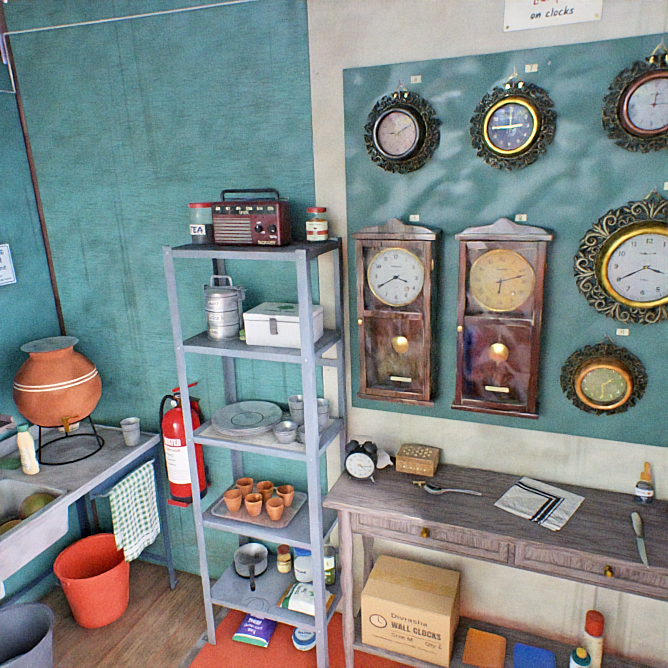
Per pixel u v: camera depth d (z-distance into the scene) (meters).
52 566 2.520
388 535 1.804
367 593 1.934
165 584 2.585
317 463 1.849
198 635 2.300
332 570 2.199
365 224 1.856
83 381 2.135
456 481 1.882
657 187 1.537
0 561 1.763
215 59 1.899
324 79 1.787
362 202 1.839
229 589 2.229
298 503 2.170
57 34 2.091
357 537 2.242
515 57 1.571
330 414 2.127
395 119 1.675
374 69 1.712
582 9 1.497
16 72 2.203
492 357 1.794
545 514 1.689
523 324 1.653
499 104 1.544
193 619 2.381
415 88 1.685
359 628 2.048
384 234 1.720
